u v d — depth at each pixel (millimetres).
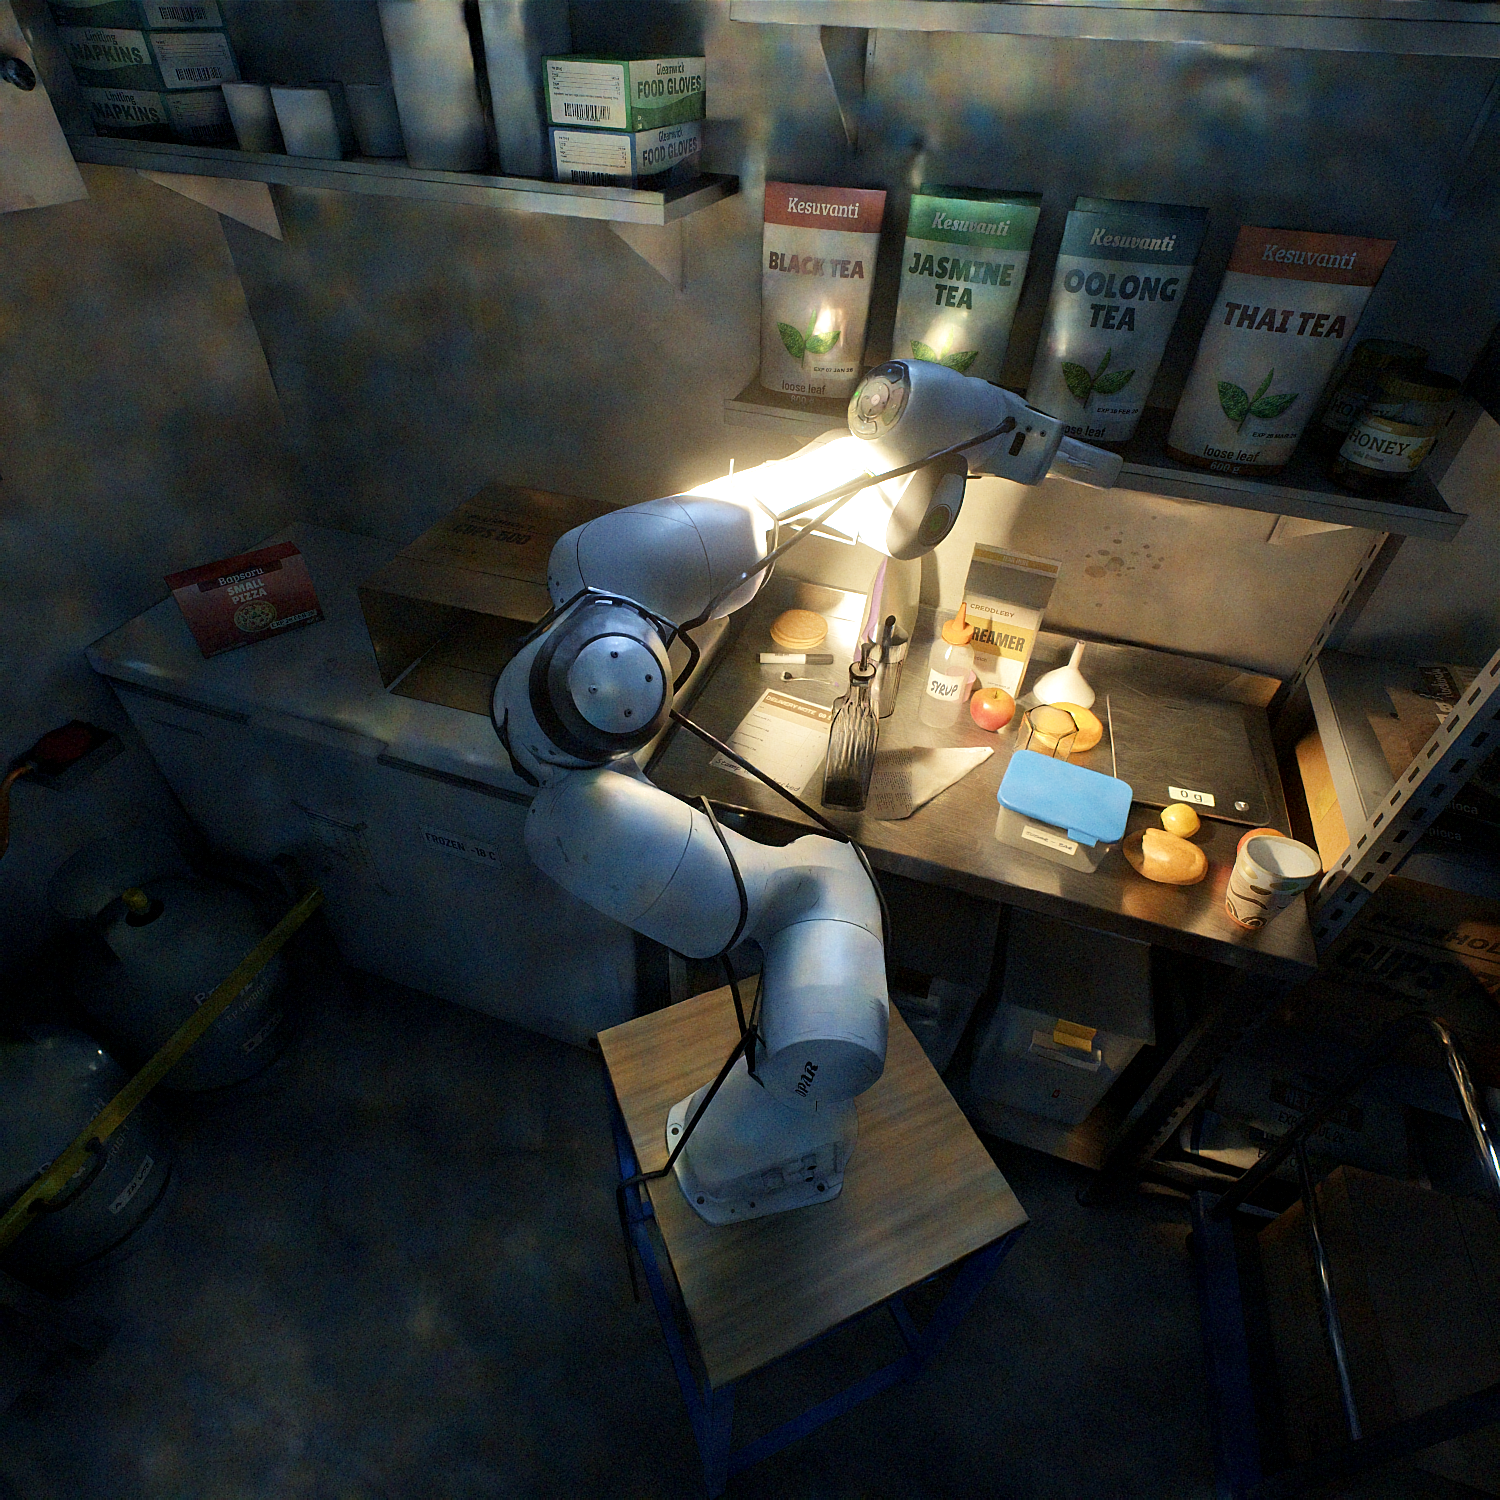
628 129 970
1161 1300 1487
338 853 1575
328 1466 1284
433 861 1481
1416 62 912
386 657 1335
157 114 1166
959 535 1418
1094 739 1286
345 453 1747
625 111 959
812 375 1113
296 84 1158
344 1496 1259
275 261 1522
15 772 1329
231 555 1697
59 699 1440
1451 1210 1180
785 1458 1308
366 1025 1832
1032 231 957
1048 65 1012
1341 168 983
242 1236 1515
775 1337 822
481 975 1701
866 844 1146
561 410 1519
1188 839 1172
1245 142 997
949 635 1237
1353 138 964
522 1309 1445
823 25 875
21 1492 1250
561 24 1028
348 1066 1761
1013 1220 909
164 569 1566
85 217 1301
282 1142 1641
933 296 1015
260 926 1593
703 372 1388
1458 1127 1425
